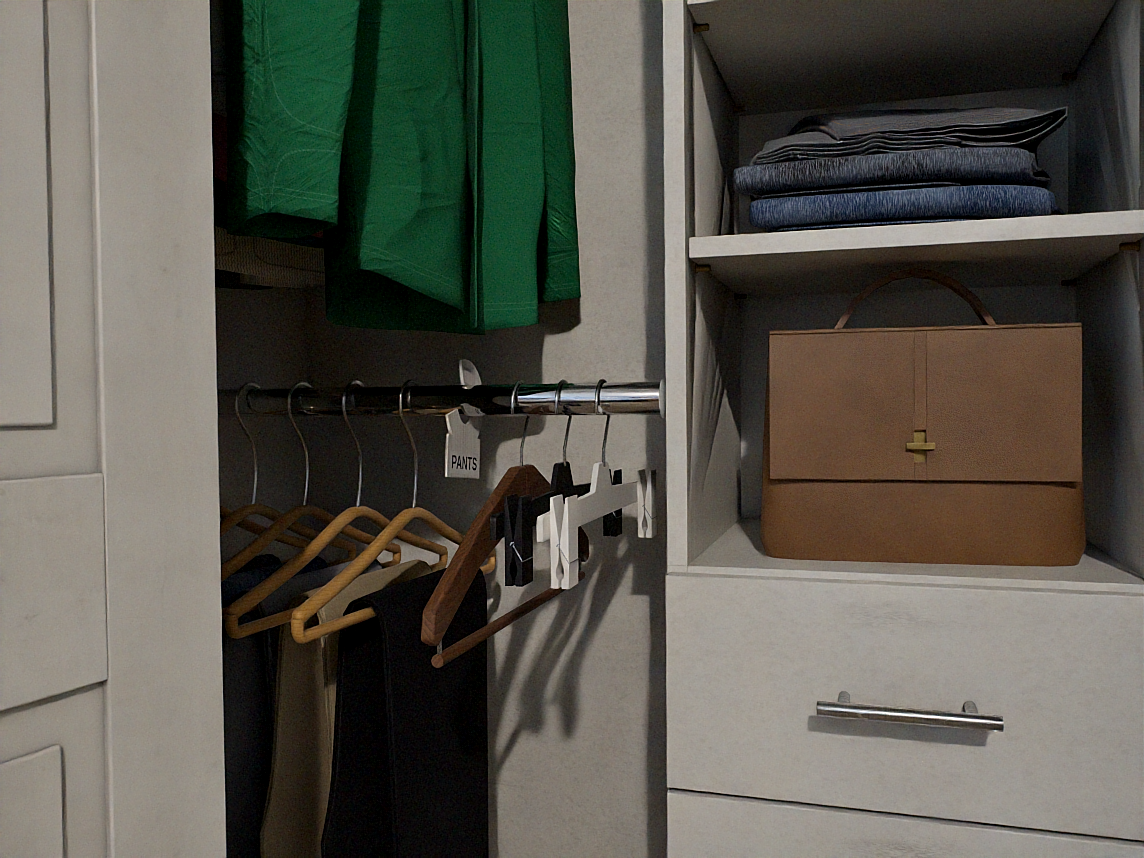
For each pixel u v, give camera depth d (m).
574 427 1.279
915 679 0.779
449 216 0.850
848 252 0.824
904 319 1.128
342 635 0.908
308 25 0.698
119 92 0.561
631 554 1.261
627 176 1.249
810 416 0.862
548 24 1.154
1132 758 0.733
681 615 0.835
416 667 0.953
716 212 1.012
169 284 0.593
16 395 0.508
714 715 0.828
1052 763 0.750
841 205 0.812
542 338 1.289
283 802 0.919
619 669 1.270
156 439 0.585
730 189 1.110
